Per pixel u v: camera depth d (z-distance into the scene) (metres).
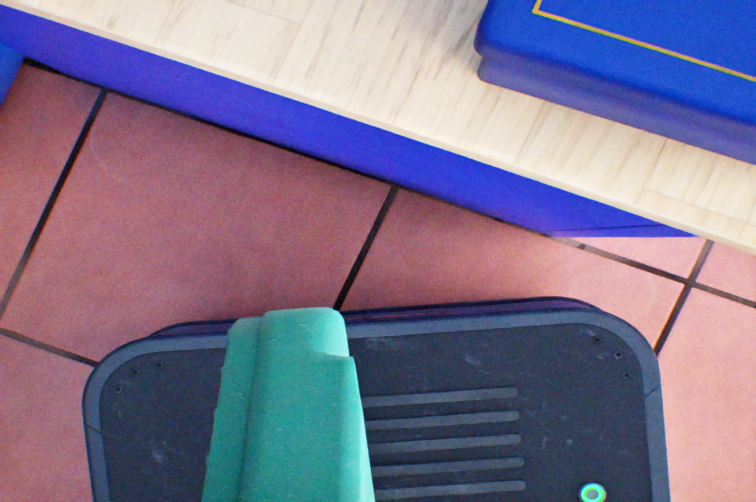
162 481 1.138
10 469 1.398
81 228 1.391
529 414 1.129
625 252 1.378
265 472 0.119
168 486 1.138
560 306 1.180
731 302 1.377
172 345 1.136
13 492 1.398
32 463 1.397
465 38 0.502
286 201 1.386
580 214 0.833
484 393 1.128
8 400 1.396
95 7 0.505
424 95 0.503
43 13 0.518
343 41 0.503
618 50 0.377
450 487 1.130
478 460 1.129
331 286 1.386
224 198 1.387
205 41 0.504
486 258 1.382
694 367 1.379
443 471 1.130
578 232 1.091
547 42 0.377
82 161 1.390
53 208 1.392
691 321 1.378
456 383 1.130
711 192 0.501
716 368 1.378
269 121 0.976
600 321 1.127
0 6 0.696
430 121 0.503
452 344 1.130
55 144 1.390
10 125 1.391
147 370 1.136
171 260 1.390
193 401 1.136
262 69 0.504
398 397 1.130
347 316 1.267
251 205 1.387
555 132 0.502
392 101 0.503
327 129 0.835
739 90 0.376
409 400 1.130
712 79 0.376
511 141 0.502
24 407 1.396
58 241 1.392
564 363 1.128
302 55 0.503
